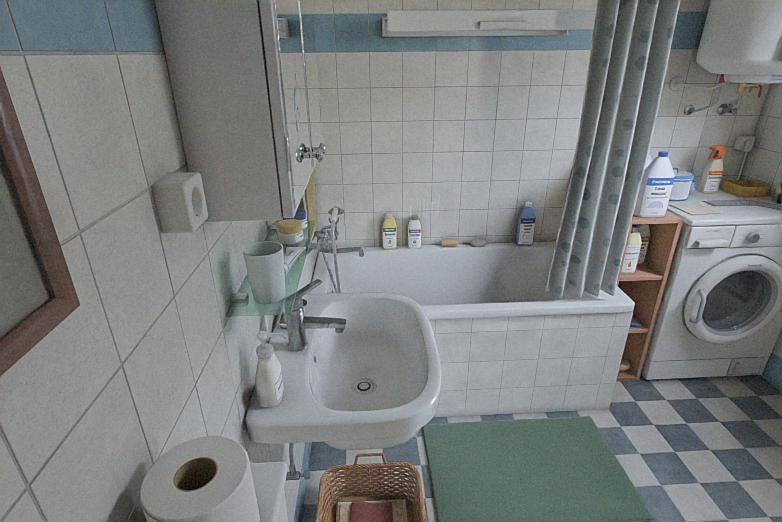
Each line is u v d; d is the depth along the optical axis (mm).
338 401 1163
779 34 1708
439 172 2291
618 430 1985
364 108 2142
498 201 2372
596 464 1815
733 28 1790
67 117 408
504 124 2209
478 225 2423
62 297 371
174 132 636
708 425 2006
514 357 1948
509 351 1933
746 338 2133
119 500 471
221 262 822
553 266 1847
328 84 2089
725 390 2211
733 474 1774
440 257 2415
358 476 1662
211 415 746
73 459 401
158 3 587
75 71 422
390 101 2135
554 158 2293
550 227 2451
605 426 2007
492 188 2341
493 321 1865
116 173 485
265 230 1182
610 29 1445
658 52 1500
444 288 2481
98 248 449
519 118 2201
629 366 2288
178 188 566
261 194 699
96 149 451
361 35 2012
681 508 1645
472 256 2423
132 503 496
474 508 1644
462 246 2426
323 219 2361
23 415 346
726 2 1800
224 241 842
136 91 534
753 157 2308
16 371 340
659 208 1925
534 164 2301
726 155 2336
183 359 642
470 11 1590
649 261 2137
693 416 2056
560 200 2389
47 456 370
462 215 2394
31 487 352
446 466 1811
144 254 541
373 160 2247
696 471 1789
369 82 2095
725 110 2204
